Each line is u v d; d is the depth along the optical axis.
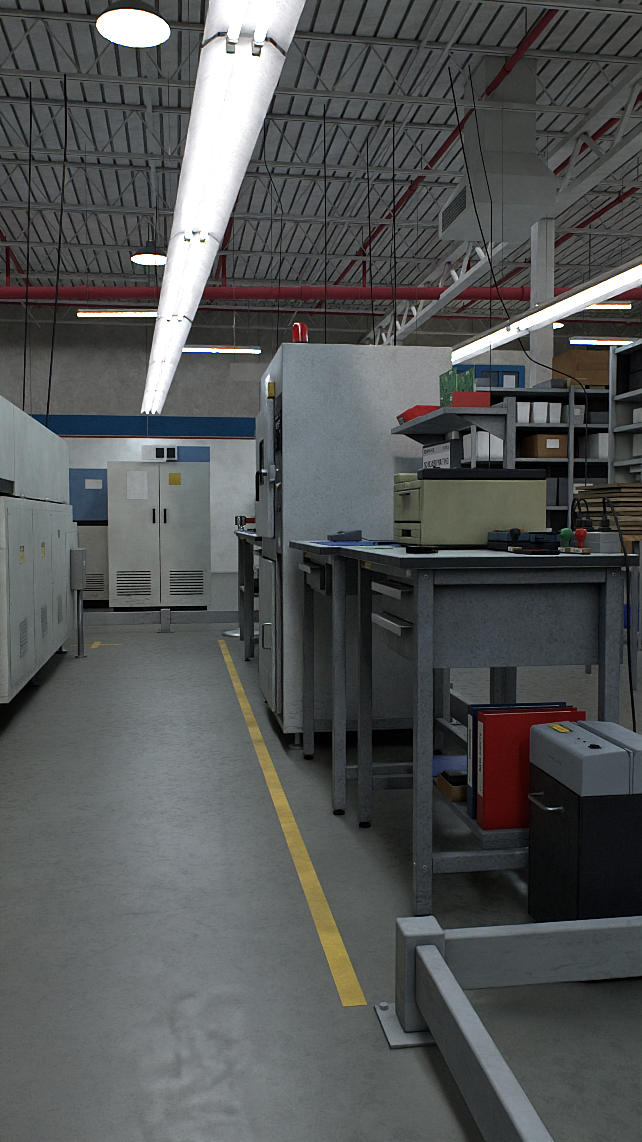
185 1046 1.769
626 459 7.556
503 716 2.380
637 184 11.341
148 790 3.440
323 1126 1.535
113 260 16.655
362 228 14.702
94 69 9.588
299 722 4.004
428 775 2.288
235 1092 1.626
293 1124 1.540
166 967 2.081
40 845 2.861
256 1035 1.806
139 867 2.679
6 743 4.167
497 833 2.366
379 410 3.986
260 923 2.306
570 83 9.938
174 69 9.591
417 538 2.724
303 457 3.947
